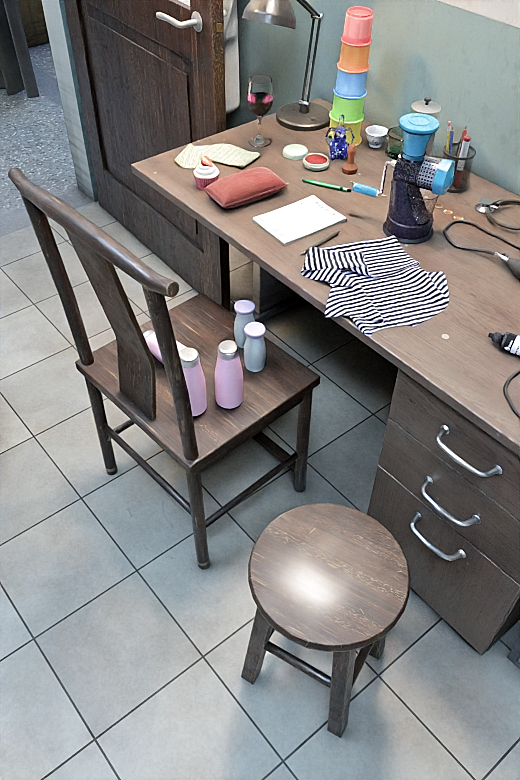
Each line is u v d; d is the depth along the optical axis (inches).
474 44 67.04
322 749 60.85
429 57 71.67
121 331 58.82
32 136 140.72
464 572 61.43
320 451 84.16
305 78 79.73
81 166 120.97
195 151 75.87
